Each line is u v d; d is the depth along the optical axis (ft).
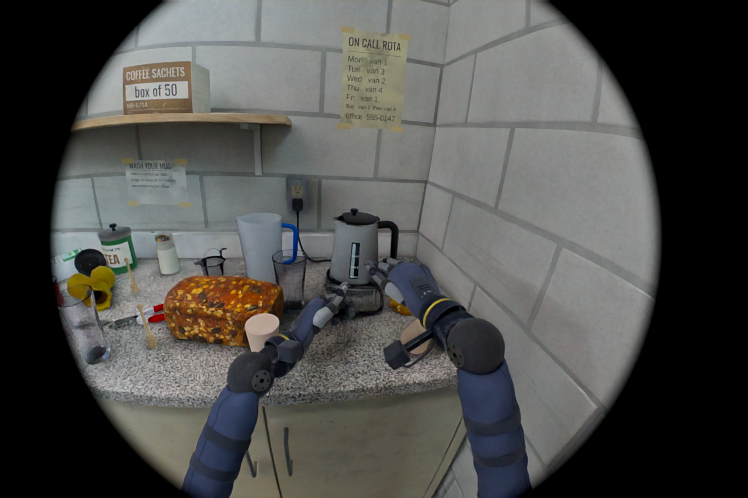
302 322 1.533
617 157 1.096
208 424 1.115
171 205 2.850
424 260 3.318
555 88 1.428
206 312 1.710
